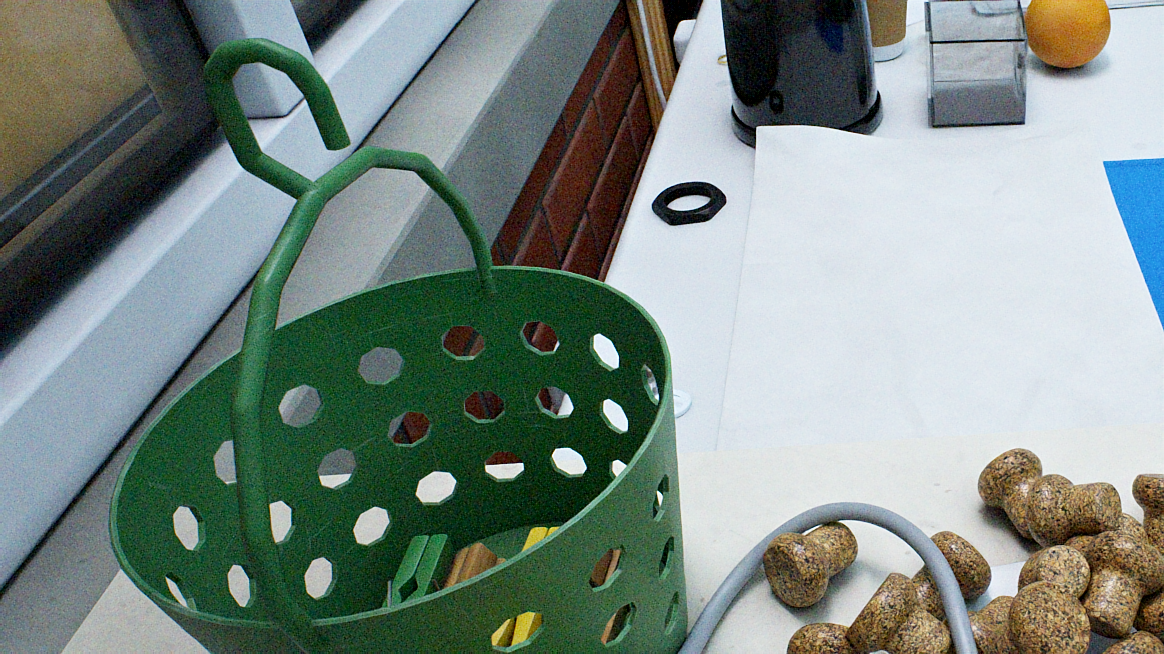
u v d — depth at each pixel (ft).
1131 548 1.271
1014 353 2.119
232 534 1.209
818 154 2.763
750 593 1.443
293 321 1.268
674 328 2.235
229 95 0.913
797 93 2.723
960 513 1.547
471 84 2.842
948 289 2.300
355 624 0.927
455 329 2.635
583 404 1.429
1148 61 3.226
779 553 1.387
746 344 2.178
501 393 1.431
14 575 1.550
